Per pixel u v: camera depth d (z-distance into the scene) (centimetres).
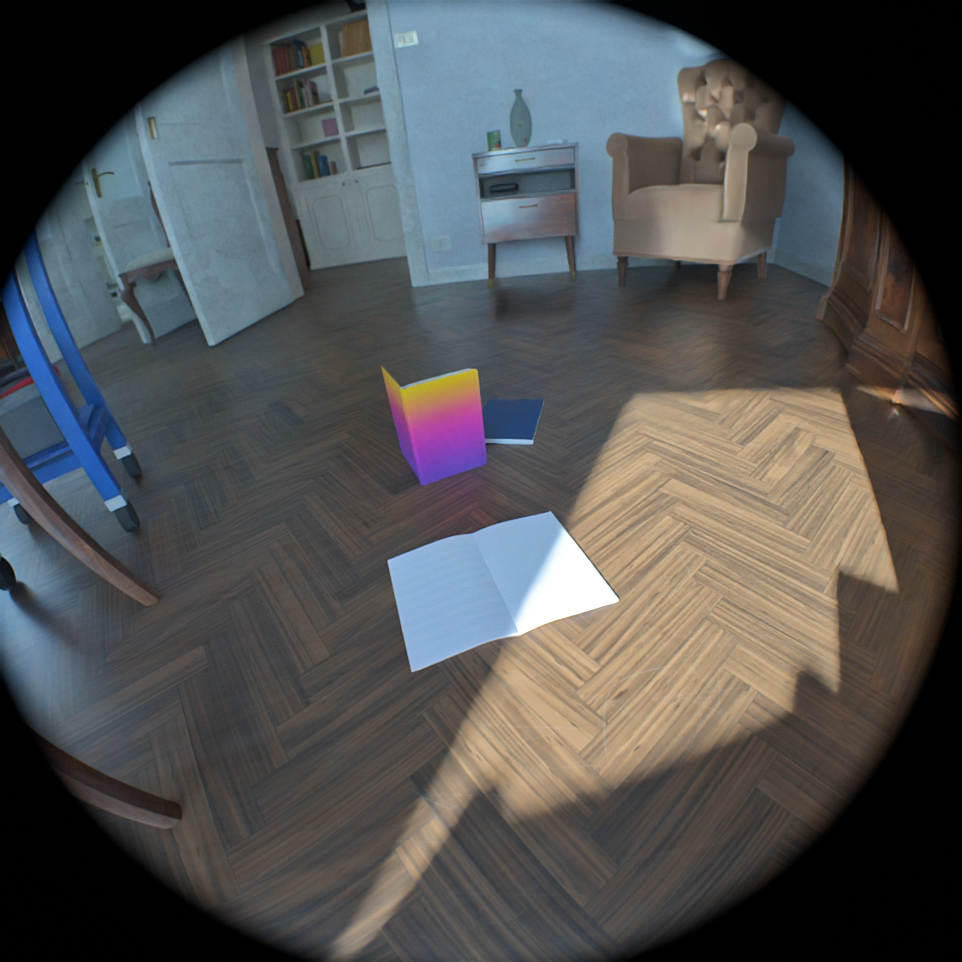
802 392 100.8
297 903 34.2
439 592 63.1
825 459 78.1
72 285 283.0
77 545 57.7
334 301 264.6
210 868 36.6
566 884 34.0
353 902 34.3
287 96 347.3
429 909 33.5
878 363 95.2
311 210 401.7
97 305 312.4
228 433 121.3
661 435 92.1
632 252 191.0
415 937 31.6
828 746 38.9
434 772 43.8
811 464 77.5
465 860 36.7
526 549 68.1
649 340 140.8
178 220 183.7
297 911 33.6
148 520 89.8
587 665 51.9
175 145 174.7
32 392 75.5
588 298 194.4
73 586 74.4
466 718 48.4
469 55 195.2
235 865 37.1
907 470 71.8
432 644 56.5
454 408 81.8
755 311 157.2
